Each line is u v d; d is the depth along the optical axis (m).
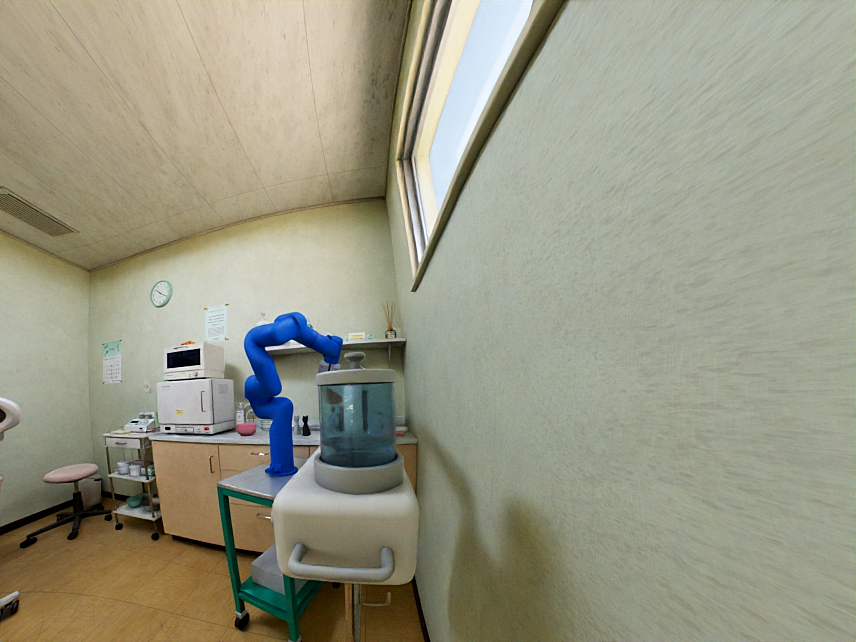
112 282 2.115
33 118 1.096
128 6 0.831
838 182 0.135
